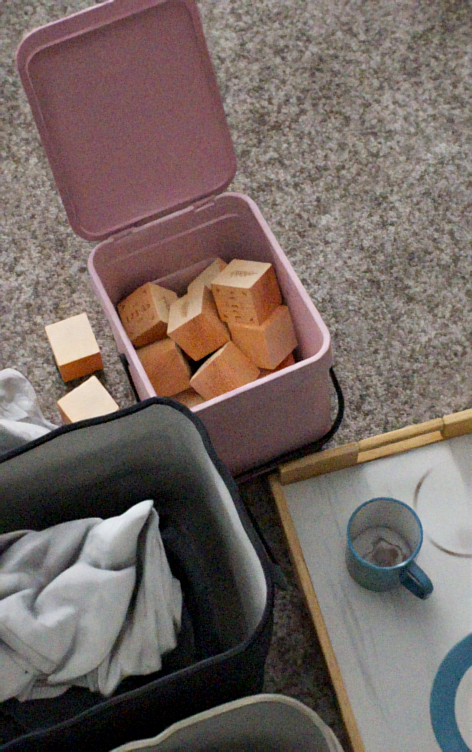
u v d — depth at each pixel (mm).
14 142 2174
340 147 2162
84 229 1901
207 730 1585
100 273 1930
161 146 1881
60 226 2127
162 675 1772
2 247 2117
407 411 2024
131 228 1918
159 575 1655
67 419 1991
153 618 1669
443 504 1950
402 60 2209
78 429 1666
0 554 1694
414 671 1878
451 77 2198
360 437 2013
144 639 1679
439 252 2103
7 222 2130
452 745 1831
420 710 1861
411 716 1859
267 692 1900
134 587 1674
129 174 1887
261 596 1708
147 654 1689
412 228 2116
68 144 1840
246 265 1926
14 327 2076
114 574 1638
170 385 1936
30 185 2150
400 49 2216
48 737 1527
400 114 2179
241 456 1890
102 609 1646
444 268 2095
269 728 1647
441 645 1888
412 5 2241
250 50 2220
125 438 1703
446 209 2126
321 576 1921
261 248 1949
